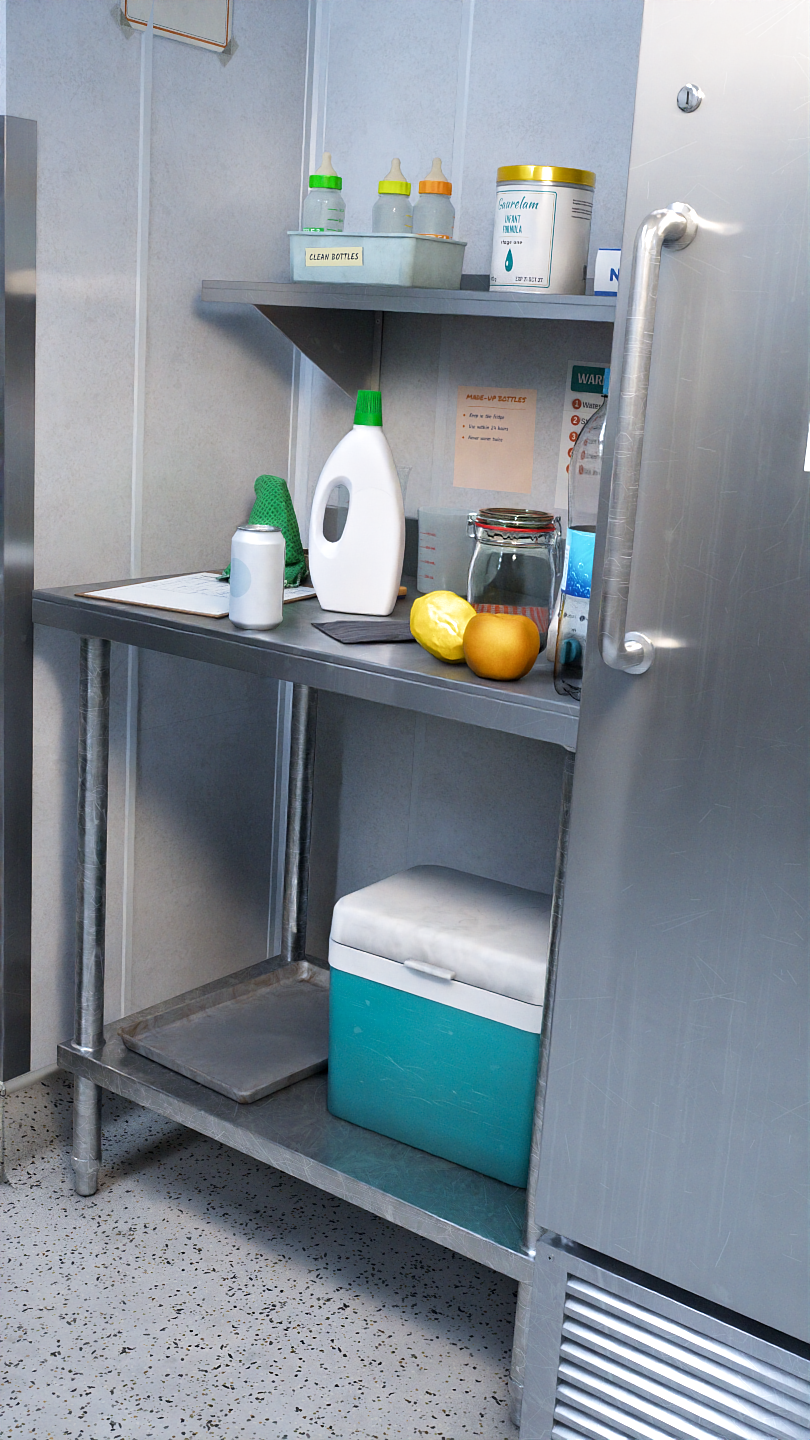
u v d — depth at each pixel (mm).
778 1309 1406
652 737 1395
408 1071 2025
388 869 2596
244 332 2423
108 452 2248
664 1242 1468
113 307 2204
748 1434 1464
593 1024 1479
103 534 2269
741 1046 1389
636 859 1424
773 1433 1444
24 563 2162
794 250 1252
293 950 2614
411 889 2120
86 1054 2247
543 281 1986
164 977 2556
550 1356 1586
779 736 1323
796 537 1287
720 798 1364
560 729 1644
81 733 2162
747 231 1273
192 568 2429
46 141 2060
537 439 2302
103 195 2153
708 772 1367
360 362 2429
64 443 2180
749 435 1298
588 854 1454
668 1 1283
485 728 2436
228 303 2383
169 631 1967
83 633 2063
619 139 2153
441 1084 1998
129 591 2122
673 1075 1435
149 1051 2231
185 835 2532
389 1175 1975
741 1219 1415
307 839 2577
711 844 1376
